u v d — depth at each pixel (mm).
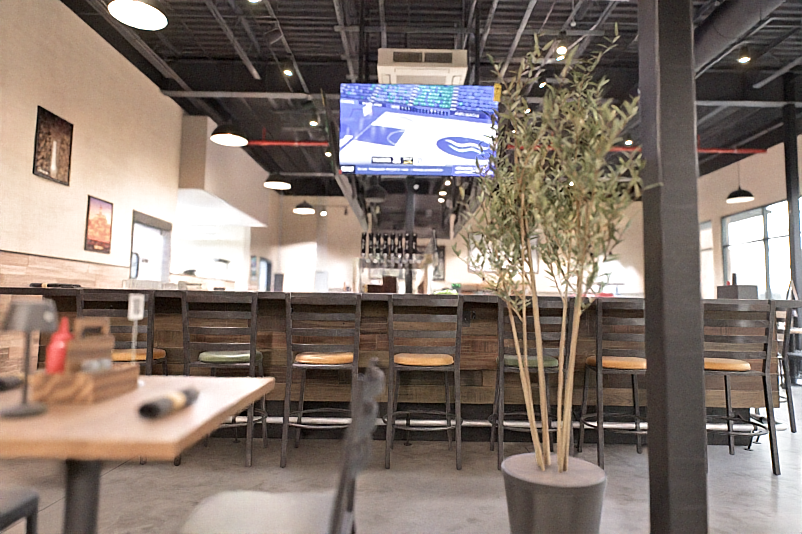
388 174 5362
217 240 12726
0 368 4877
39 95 5353
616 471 3087
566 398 1888
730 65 8026
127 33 6431
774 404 3611
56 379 1212
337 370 3618
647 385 1683
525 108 2219
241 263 12682
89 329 3099
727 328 3656
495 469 3088
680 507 1543
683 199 1621
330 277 15664
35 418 1056
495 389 3482
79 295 3112
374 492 2680
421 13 6786
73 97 5901
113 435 934
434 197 10705
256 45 7539
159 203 8014
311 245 15743
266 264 14886
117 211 6844
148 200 7668
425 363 3161
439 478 2912
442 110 5337
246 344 3123
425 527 2270
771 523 2373
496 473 3015
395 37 7394
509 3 6495
